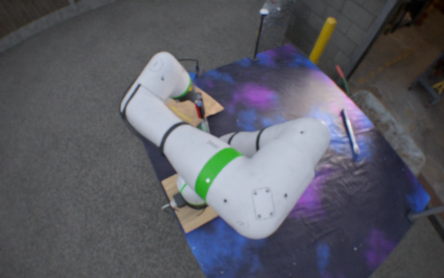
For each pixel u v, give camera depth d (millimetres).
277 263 784
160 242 1575
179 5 3377
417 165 1387
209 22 3112
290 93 1243
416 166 1384
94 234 1557
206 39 2876
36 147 1911
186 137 418
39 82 2384
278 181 331
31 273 1308
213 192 350
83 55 2654
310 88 1276
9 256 1338
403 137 1531
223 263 779
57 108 2177
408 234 1632
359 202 921
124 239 1563
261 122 1125
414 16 3535
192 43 2817
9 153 1847
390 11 1554
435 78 2444
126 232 1592
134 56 2646
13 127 2015
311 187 954
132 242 1557
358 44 2055
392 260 1517
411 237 1615
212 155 374
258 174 341
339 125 1144
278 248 815
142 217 1665
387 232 844
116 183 1795
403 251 1552
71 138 1993
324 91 1271
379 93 2552
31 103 2202
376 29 1670
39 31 2993
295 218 880
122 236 1573
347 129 1133
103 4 3378
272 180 331
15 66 2560
